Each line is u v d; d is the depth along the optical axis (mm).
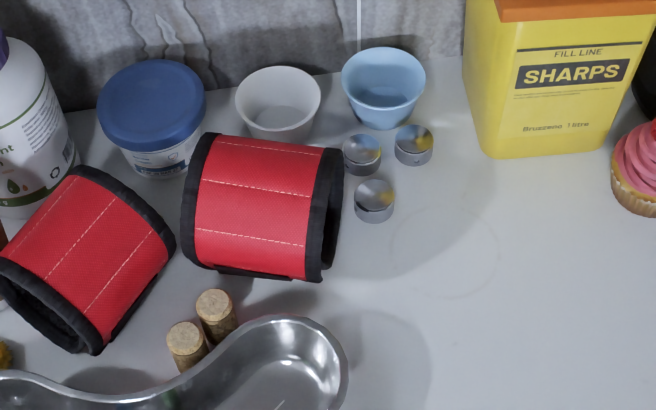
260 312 576
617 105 597
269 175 531
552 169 639
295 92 663
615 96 588
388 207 605
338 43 672
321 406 534
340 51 680
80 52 632
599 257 594
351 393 542
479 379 545
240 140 553
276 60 676
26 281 491
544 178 634
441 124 665
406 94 676
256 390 543
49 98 570
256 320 526
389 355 556
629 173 593
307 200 524
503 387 541
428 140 636
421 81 644
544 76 562
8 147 554
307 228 522
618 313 569
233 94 687
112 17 610
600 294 577
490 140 625
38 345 564
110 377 550
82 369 553
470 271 591
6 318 575
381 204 604
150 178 638
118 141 591
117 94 609
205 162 537
